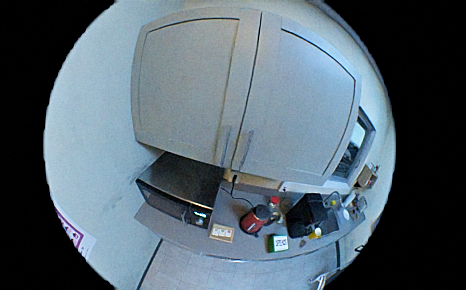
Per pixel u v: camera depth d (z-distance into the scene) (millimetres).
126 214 462
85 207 156
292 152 381
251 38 227
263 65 266
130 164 521
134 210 551
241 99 333
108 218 296
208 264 820
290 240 512
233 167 460
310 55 199
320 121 296
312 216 429
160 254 785
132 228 493
